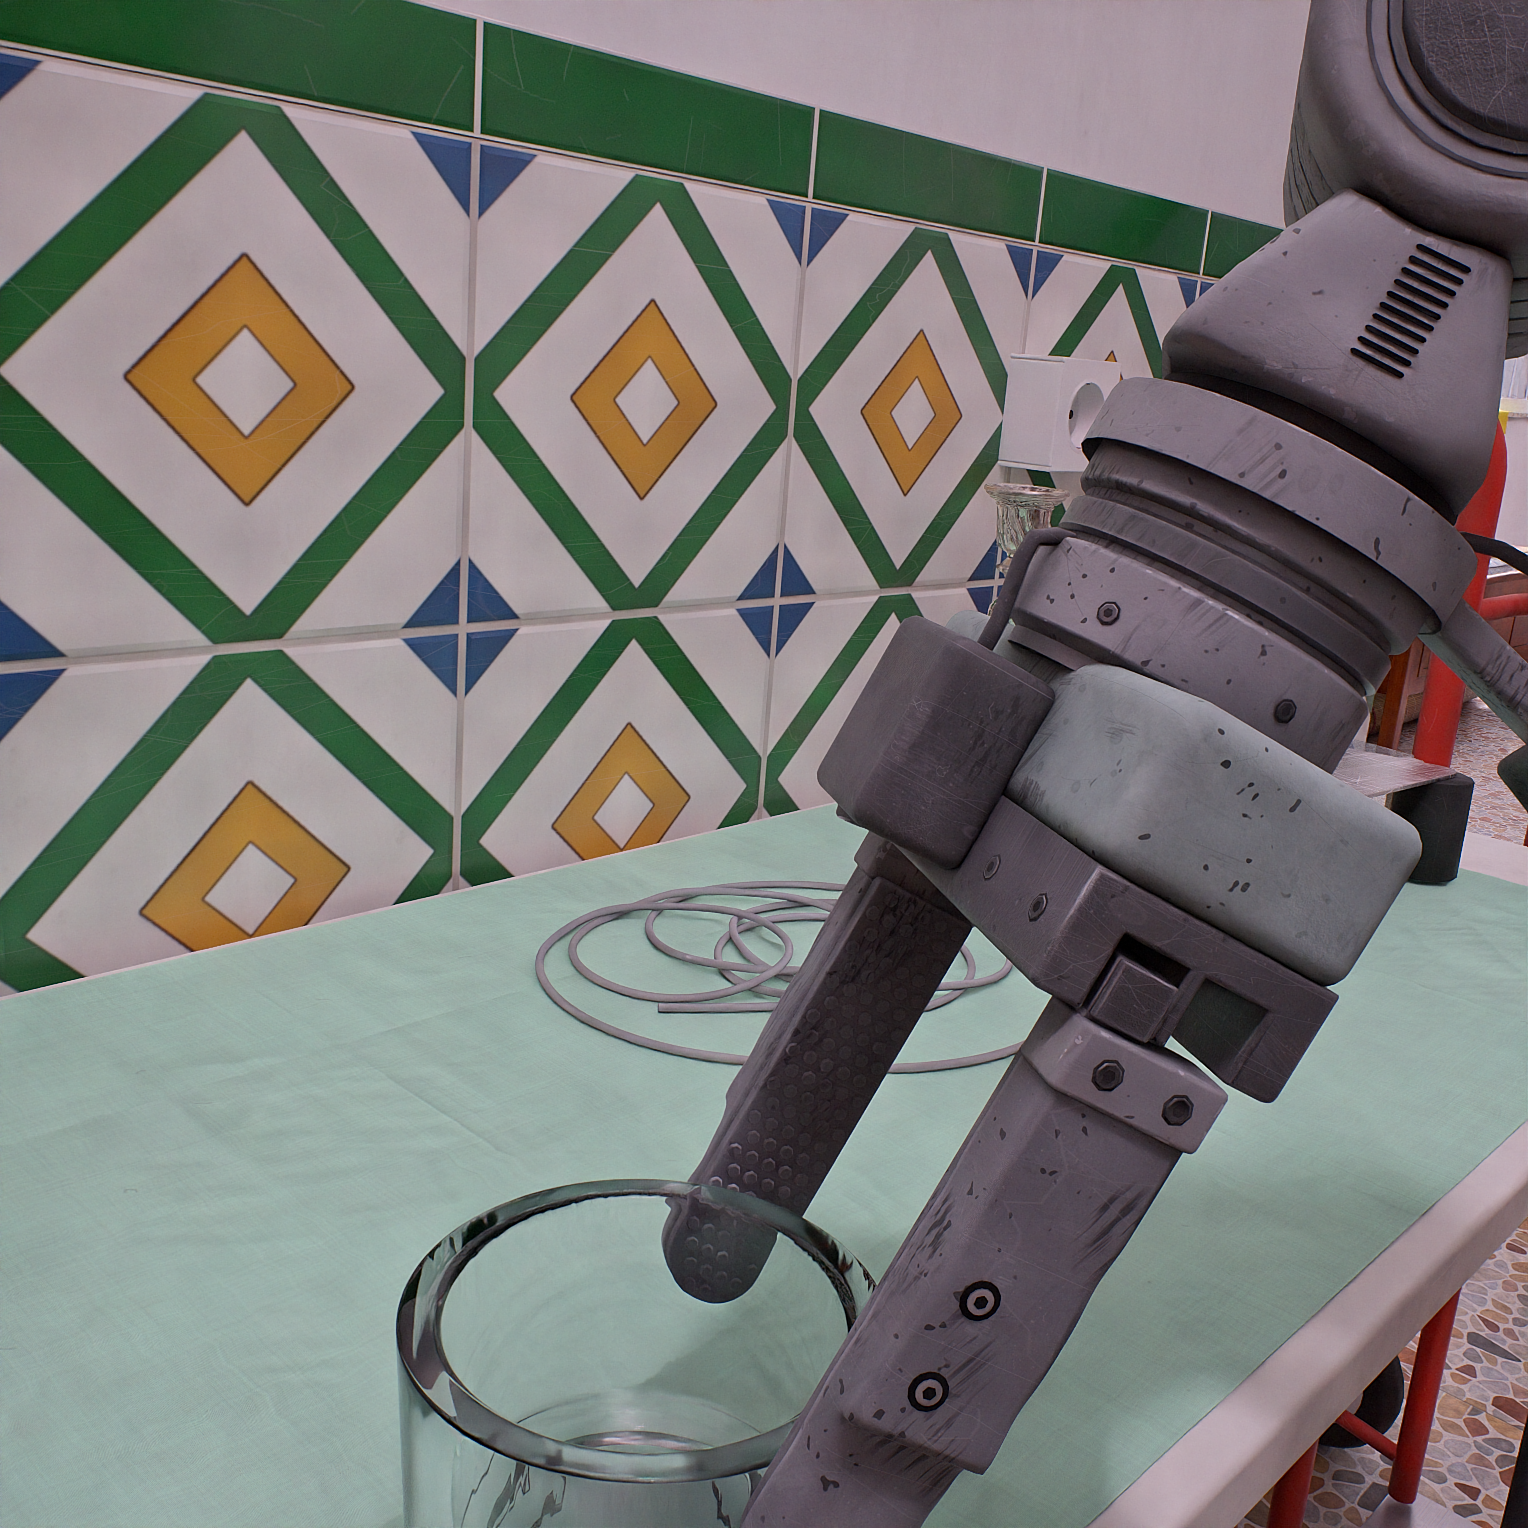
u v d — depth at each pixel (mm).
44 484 521
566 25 631
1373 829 223
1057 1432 359
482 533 658
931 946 321
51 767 546
